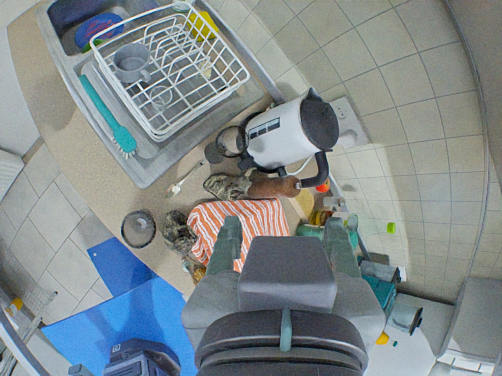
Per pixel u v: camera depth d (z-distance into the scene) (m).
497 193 0.221
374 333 0.052
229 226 0.178
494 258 0.282
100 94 0.303
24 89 0.170
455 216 0.365
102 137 0.311
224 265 0.119
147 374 0.261
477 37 0.075
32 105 0.196
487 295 0.291
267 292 0.052
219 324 0.055
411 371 0.437
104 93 0.308
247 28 0.410
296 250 0.070
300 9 0.294
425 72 0.231
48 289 0.675
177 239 0.312
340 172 0.612
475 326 0.261
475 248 0.343
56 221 0.773
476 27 0.062
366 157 0.495
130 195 0.353
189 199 0.425
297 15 0.311
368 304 0.061
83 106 0.278
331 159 0.599
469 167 0.267
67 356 0.231
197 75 0.421
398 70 0.271
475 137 0.220
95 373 0.270
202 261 0.418
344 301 0.065
